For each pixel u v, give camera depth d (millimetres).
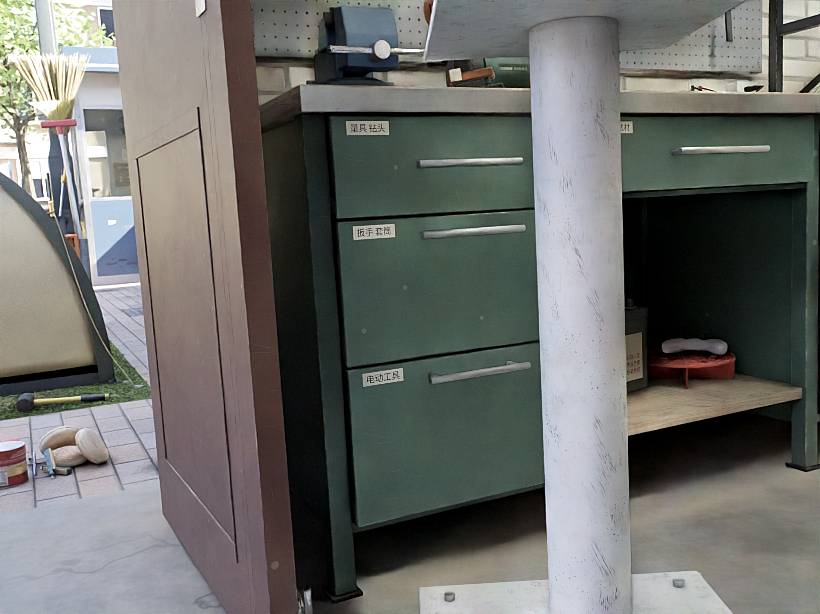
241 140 1014
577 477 1050
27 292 3285
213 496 1319
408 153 1334
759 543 1501
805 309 1826
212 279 1162
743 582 1354
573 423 1042
